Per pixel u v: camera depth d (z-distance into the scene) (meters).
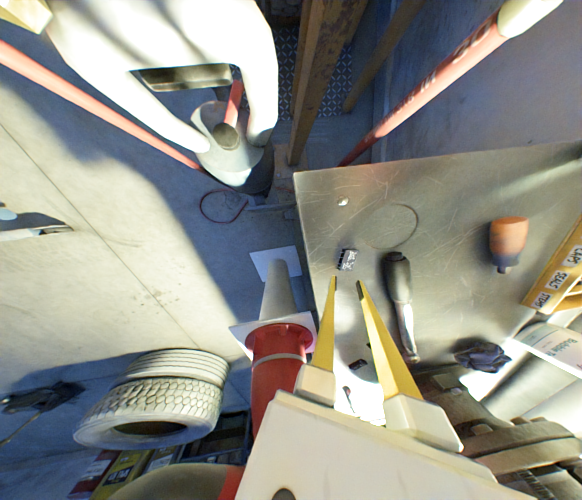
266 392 0.273
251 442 2.274
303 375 0.056
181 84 0.099
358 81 0.618
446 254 0.226
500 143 0.421
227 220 0.983
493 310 0.308
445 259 0.230
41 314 1.164
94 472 1.934
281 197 0.952
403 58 0.609
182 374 1.306
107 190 0.838
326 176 0.158
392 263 0.193
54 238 0.923
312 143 0.837
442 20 0.472
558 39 0.312
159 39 0.072
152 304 1.231
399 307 0.241
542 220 0.215
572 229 0.226
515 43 0.360
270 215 0.997
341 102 0.762
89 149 0.751
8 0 0.056
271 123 0.146
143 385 1.179
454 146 0.521
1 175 0.762
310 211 0.174
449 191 0.180
